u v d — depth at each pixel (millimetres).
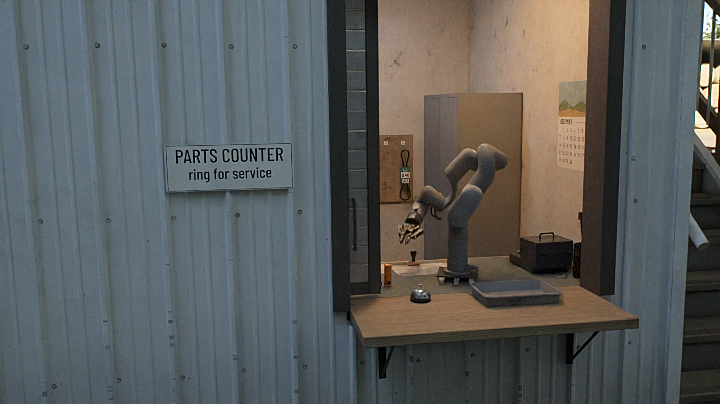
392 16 4838
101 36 2327
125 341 2487
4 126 2318
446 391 2718
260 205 2497
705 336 3361
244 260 2516
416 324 2424
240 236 2501
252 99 2439
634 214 2747
